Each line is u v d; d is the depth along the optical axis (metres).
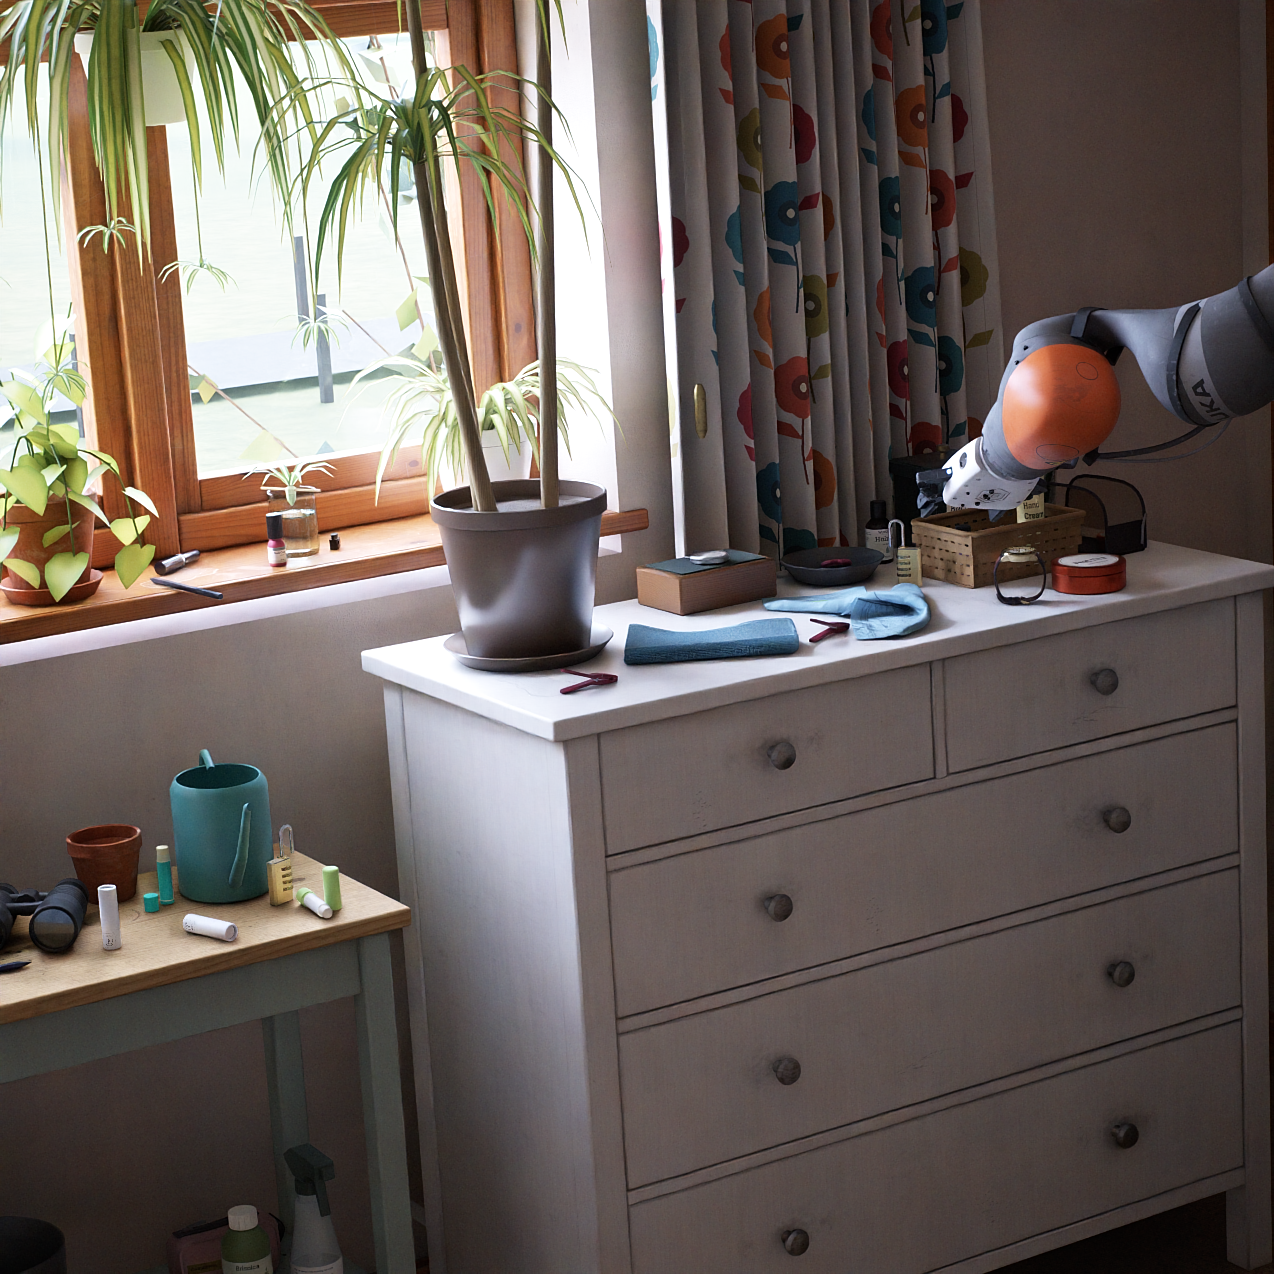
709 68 4.052
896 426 4.287
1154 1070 4.080
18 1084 3.854
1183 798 4.028
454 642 3.822
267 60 3.627
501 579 3.691
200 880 3.619
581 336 4.181
